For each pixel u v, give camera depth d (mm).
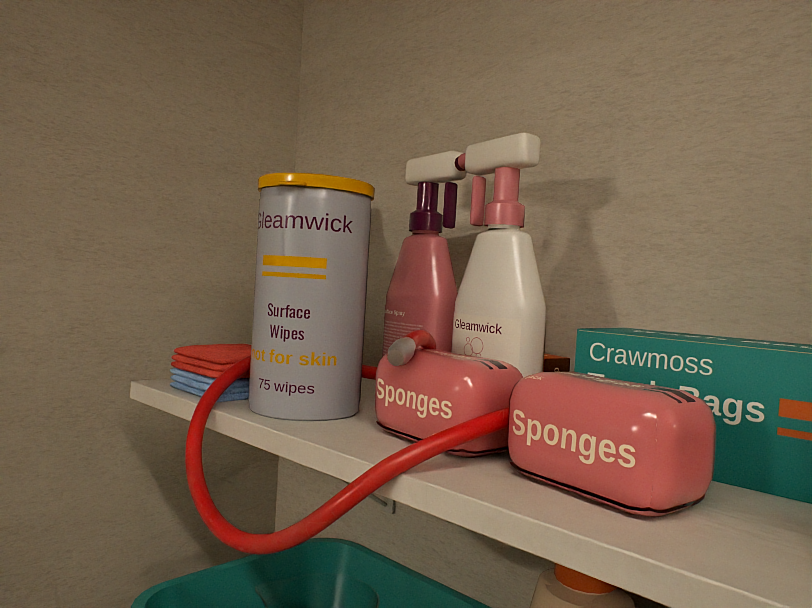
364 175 869
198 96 857
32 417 735
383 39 849
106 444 798
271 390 545
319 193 537
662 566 294
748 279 537
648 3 602
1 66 691
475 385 441
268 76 934
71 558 776
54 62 728
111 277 789
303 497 945
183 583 724
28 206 718
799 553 316
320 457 465
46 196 731
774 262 524
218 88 877
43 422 744
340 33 910
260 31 919
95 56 760
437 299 627
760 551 316
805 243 509
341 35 908
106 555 806
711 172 559
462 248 749
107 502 803
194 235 865
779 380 410
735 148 546
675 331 578
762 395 416
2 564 722
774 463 411
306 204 536
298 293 538
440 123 777
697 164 568
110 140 778
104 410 793
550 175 670
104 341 788
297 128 975
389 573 797
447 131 769
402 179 819
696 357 444
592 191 637
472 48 745
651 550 308
